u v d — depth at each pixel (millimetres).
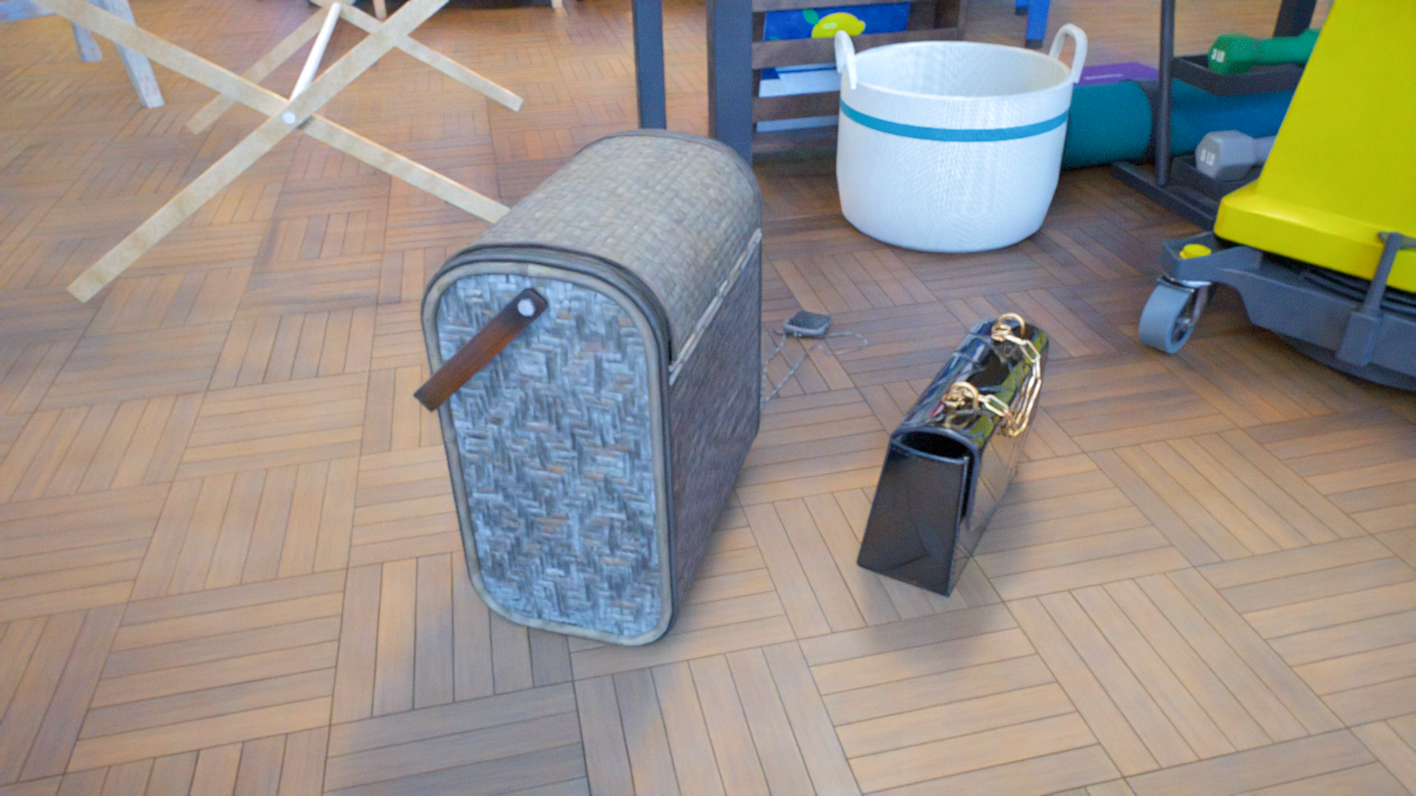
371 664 680
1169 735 621
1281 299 953
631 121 1725
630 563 650
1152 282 1160
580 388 589
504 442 626
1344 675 659
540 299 554
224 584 750
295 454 893
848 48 1182
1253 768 599
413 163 1177
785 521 803
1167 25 1309
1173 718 631
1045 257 1223
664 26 2360
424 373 1009
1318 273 974
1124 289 1146
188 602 734
